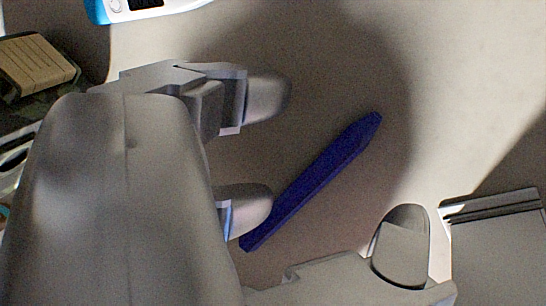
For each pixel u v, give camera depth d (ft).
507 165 0.592
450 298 0.304
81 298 0.176
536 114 0.549
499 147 0.585
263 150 0.739
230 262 0.232
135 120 0.276
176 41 0.708
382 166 0.666
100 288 0.180
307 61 0.636
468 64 0.553
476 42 0.538
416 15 0.551
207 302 0.194
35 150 0.239
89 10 0.707
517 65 0.532
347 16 0.585
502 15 0.514
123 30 0.739
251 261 0.875
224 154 0.776
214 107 0.445
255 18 0.637
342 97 0.641
